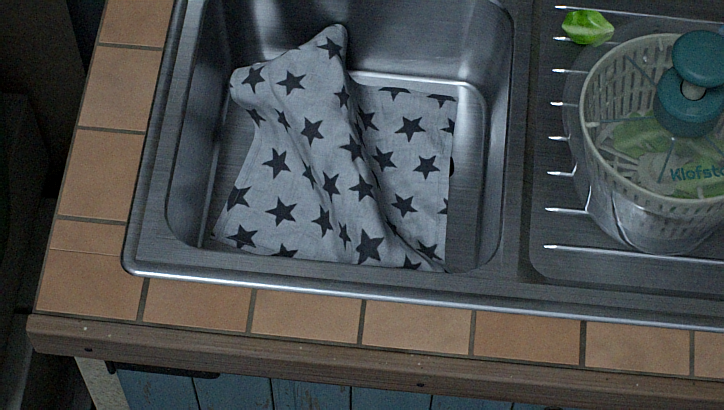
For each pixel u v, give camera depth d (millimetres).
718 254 1515
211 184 1728
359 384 1486
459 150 1755
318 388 1613
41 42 2174
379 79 1804
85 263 1498
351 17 1725
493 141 1694
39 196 2320
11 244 2181
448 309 1478
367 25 1734
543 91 1611
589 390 1440
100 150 1564
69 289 1483
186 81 1605
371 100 1787
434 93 1795
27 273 2272
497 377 1442
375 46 1766
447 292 1483
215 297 1481
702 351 1457
